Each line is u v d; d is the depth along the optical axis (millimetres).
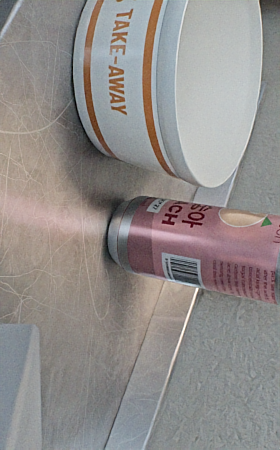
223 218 383
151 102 324
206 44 434
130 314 470
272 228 367
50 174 351
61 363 393
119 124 348
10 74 308
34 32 320
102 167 400
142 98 327
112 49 333
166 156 344
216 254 375
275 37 617
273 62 602
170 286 510
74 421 419
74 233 383
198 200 541
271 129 565
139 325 487
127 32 327
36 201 344
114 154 382
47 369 380
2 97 306
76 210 381
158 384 473
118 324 455
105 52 336
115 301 445
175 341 485
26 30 314
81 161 377
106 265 425
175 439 462
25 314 351
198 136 436
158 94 320
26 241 341
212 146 429
